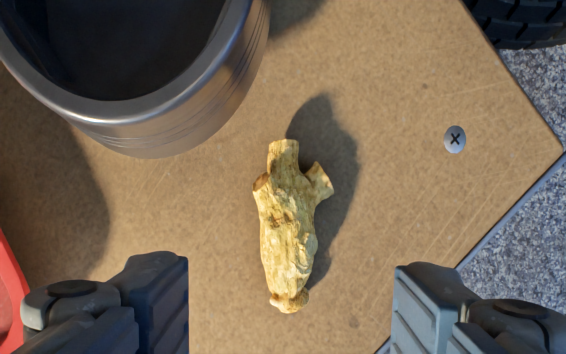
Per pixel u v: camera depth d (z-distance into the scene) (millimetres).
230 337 245
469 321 74
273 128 247
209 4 206
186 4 206
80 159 254
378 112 244
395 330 101
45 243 253
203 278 247
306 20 248
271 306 244
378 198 242
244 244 246
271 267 222
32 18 198
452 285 86
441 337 78
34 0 201
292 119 247
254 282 245
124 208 251
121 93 207
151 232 250
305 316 243
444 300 80
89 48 209
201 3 206
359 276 242
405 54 244
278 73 248
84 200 253
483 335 66
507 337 64
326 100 246
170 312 94
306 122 246
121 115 168
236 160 248
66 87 174
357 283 242
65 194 254
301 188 226
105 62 208
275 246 218
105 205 252
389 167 242
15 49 171
